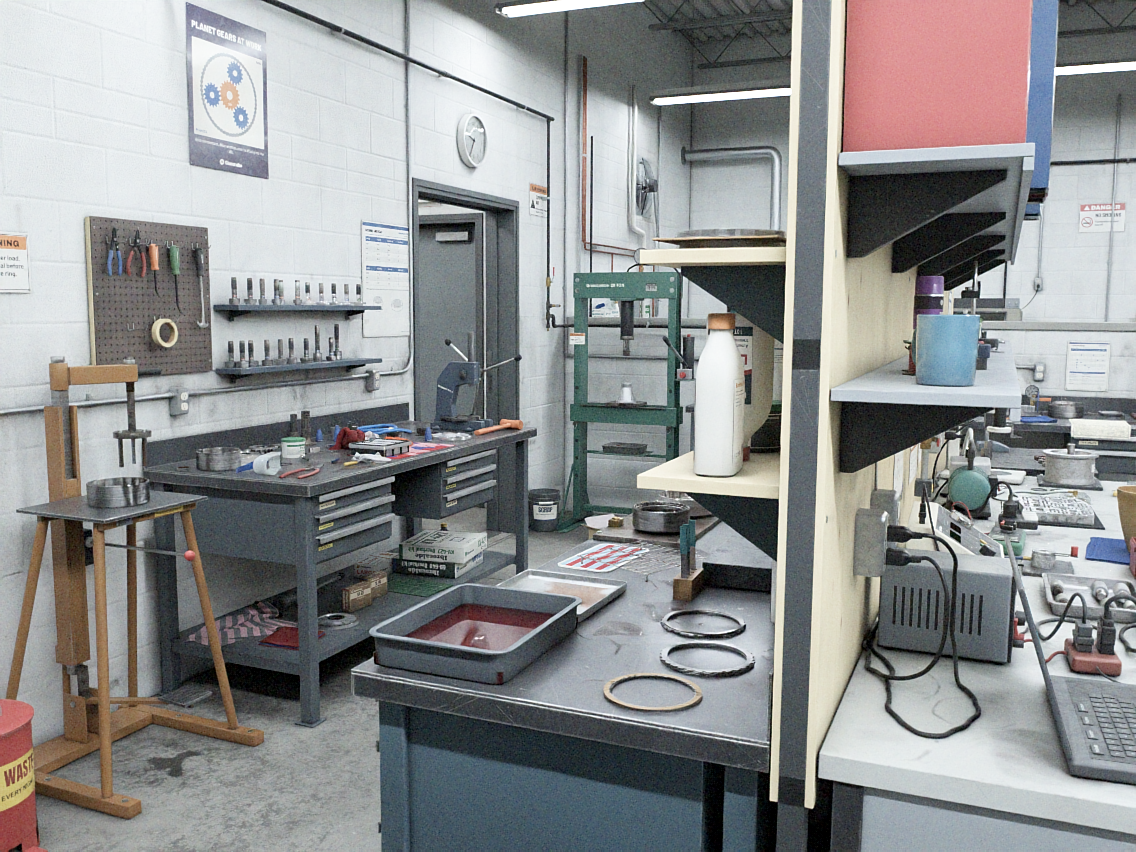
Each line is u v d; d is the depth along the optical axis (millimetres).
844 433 1408
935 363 1348
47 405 3319
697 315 10002
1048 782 1274
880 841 1346
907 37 1249
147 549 3222
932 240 1898
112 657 3641
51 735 3414
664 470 1490
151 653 3812
